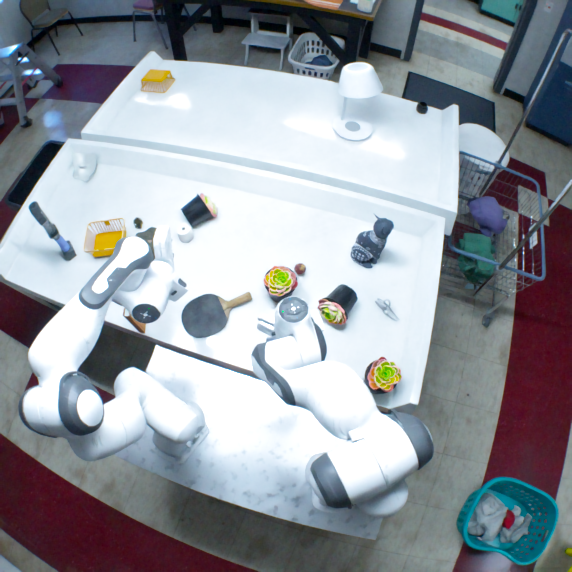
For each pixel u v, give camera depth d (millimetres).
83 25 4029
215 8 3364
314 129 1806
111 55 3572
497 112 3152
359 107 1884
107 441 726
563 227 2596
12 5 3213
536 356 2165
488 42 3796
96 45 3715
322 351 947
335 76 3272
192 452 1229
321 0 2327
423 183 1670
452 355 2190
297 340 940
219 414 1294
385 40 3333
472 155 1973
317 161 1716
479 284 1967
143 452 1229
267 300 1436
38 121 3145
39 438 1957
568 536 1621
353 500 581
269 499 1170
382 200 1527
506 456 1910
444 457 1936
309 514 1146
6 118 3228
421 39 3673
